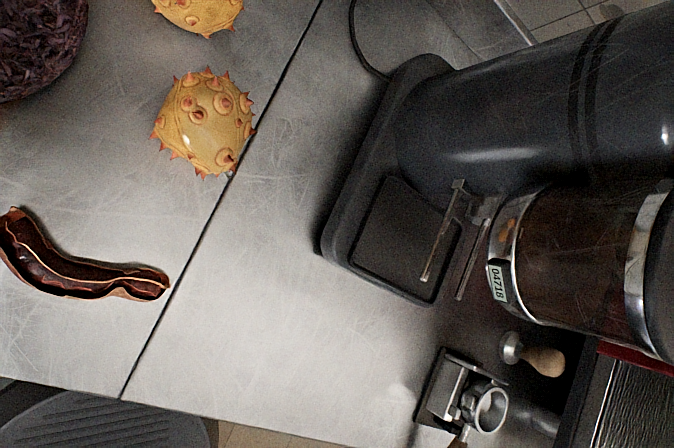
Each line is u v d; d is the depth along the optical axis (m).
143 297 0.367
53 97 0.330
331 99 0.467
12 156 0.319
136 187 0.366
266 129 0.428
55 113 0.331
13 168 0.319
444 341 0.592
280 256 0.446
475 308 0.623
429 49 0.540
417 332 0.562
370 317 0.517
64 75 0.333
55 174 0.334
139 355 0.378
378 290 0.521
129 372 0.373
